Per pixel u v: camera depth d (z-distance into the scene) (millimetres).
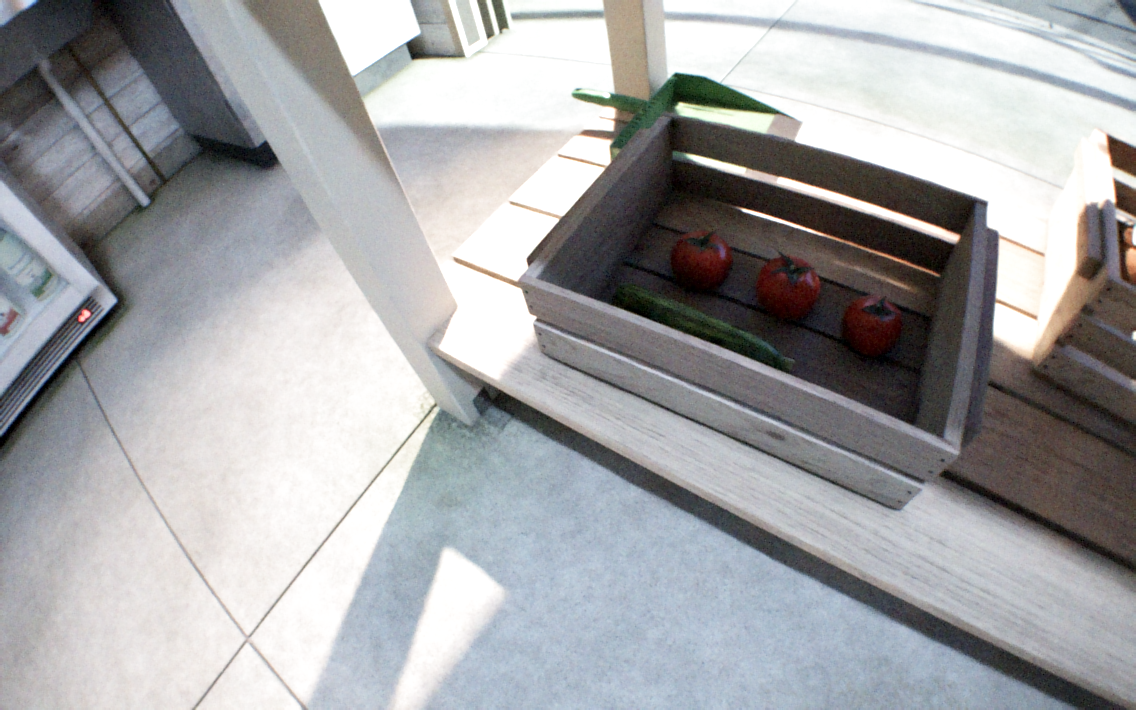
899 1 1392
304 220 1159
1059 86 1004
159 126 1476
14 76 904
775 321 511
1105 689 256
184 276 1155
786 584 547
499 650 568
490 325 589
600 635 558
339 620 617
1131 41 1146
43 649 640
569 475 680
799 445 396
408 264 523
